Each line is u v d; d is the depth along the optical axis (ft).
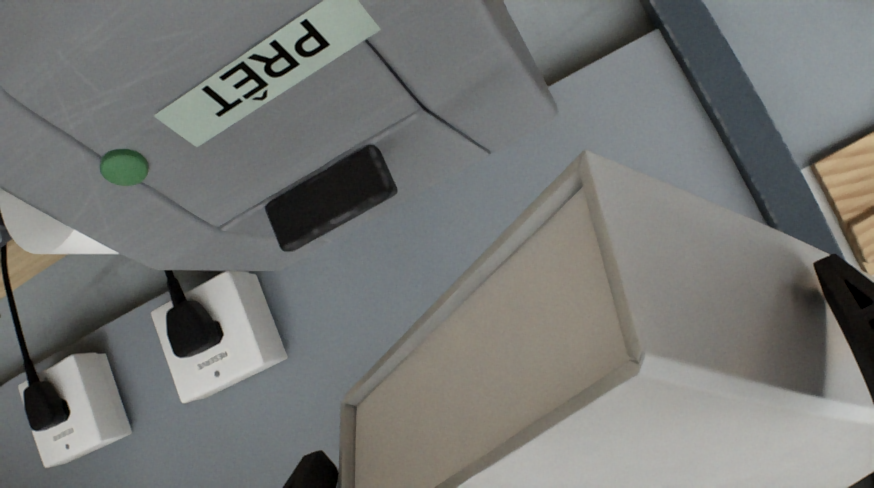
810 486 0.397
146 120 0.827
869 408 0.317
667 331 0.264
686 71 1.698
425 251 1.881
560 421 0.281
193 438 2.038
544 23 1.948
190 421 2.046
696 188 1.692
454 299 0.399
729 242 0.334
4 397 2.283
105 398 2.016
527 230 0.351
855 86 1.687
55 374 1.987
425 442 0.395
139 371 2.114
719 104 1.631
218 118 0.844
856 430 0.325
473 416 0.356
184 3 0.715
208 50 0.768
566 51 1.922
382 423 0.454
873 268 1.603
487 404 0.348
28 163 0.834
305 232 0.961
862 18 1.687
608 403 0.268
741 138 1.610
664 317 0.268
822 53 1.720
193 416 2.044
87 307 2.322
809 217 1.550
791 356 0.302
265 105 0.849
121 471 2.105
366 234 1.936
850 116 1.687
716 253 0.321
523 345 0.333
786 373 0.291
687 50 1.664
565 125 1.800
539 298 0.332
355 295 1.929
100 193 0.905
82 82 0.761
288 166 0.942
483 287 0.383
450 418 0.377
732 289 0.309
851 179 1.638
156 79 0.783
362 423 0.485
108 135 0.831
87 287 2.329
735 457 0.331
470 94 0.926
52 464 1.974
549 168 1.802
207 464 2.017
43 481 2.202
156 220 0.971
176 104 0.813
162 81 0.787
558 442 0.298
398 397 0.443
